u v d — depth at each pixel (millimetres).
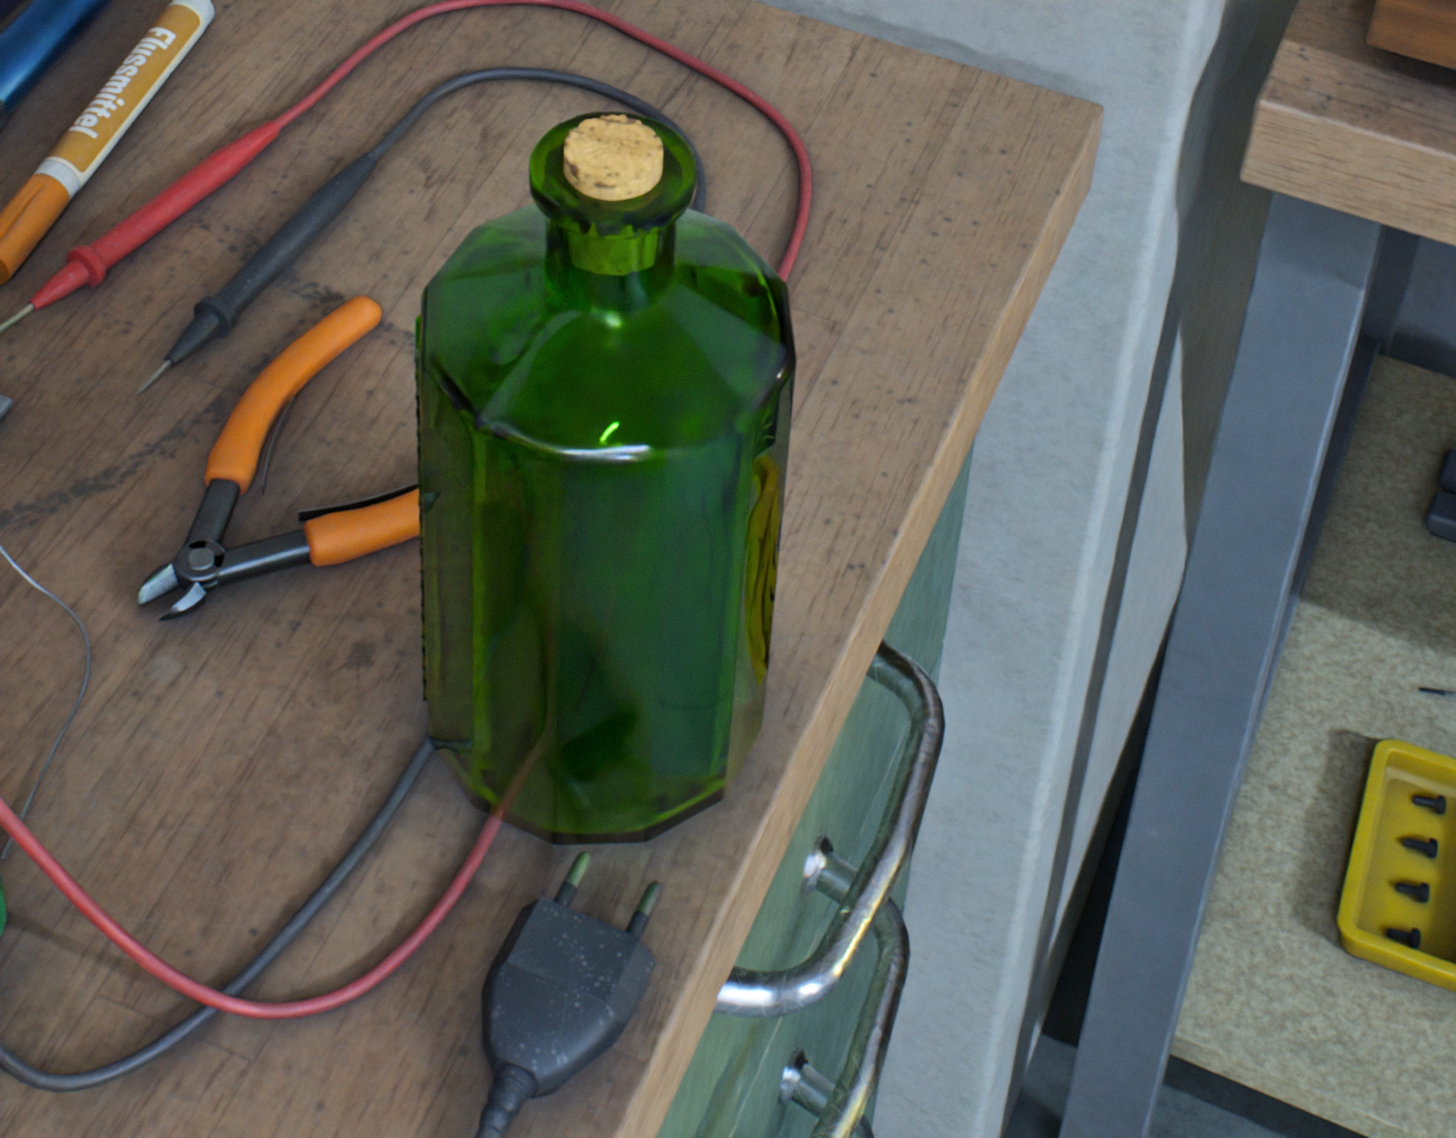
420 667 742
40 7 913
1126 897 1282
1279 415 1072
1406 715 1551
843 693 764
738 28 951
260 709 730
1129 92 950
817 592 766
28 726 724
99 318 835
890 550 779
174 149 893
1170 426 1258
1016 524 1099
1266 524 1109
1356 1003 1417
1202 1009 1410
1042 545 1100
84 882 690
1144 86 946
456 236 867
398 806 707
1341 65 949
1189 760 1210
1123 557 1218
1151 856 1258
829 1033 1104
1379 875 1469
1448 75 947
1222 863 1474
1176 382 1223
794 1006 774
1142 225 983
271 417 797
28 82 898
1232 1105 1524
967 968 1285
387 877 694
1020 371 1049
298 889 691
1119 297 1007
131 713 728
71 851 697
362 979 668
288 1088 652
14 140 893
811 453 805
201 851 698
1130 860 1266
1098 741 1373
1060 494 1079
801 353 835
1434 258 1781
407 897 690
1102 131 965
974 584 1130
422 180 886
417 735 726
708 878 697
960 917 1265
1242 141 1193
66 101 908
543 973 660
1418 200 931
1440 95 939
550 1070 644
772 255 866
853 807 1002
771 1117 1021
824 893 941
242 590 759
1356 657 1580
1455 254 1772
